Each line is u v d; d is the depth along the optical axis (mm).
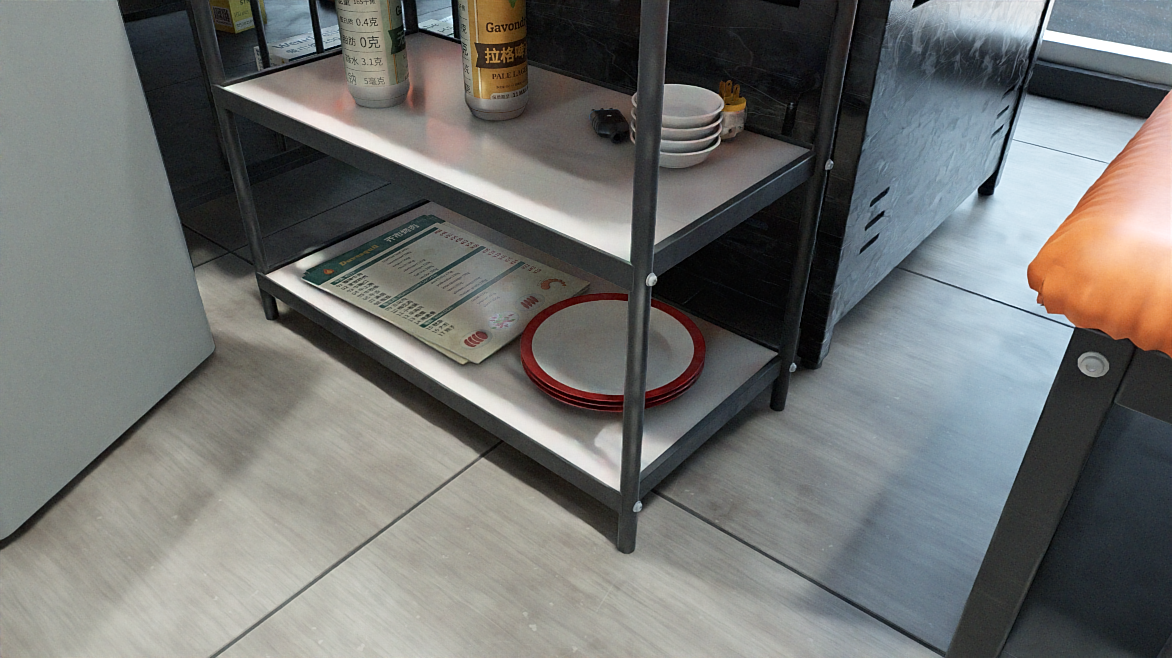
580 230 724
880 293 1238
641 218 645
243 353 1112
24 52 769
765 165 832
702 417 909
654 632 778
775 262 1054
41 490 871
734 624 786
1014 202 1474
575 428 894
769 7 916
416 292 1084
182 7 2005
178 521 881
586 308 1024
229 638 770
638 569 835
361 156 853
